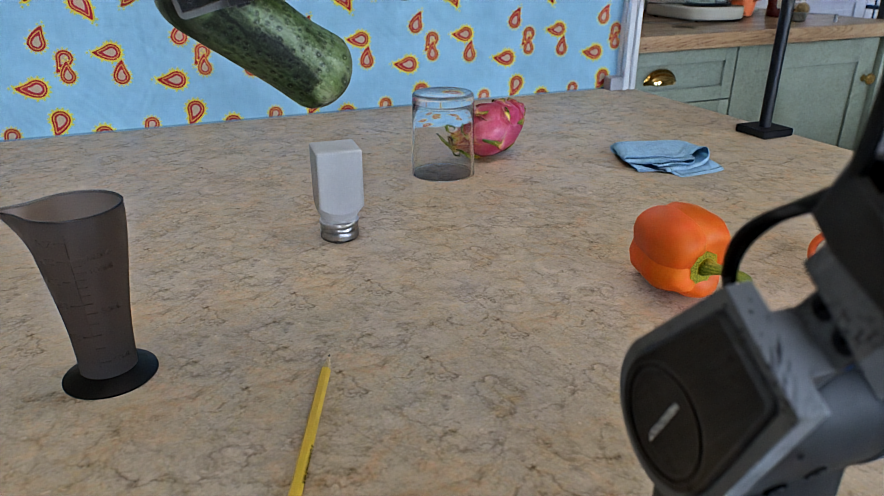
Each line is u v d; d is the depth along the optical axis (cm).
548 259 65.4
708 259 55.0
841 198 18.0
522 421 43.2
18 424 43.0
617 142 98.1
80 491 37.7
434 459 40.0
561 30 134.6
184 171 91.2
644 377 24.5
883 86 15.6
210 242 69.4
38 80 103.9
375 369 48.5
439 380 47.3
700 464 22.2
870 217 16.9
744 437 19.9
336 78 47.0
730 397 20.3
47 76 104.2
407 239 70.0
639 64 172.7
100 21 104.1
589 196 81.8
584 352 50.5
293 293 59.1
